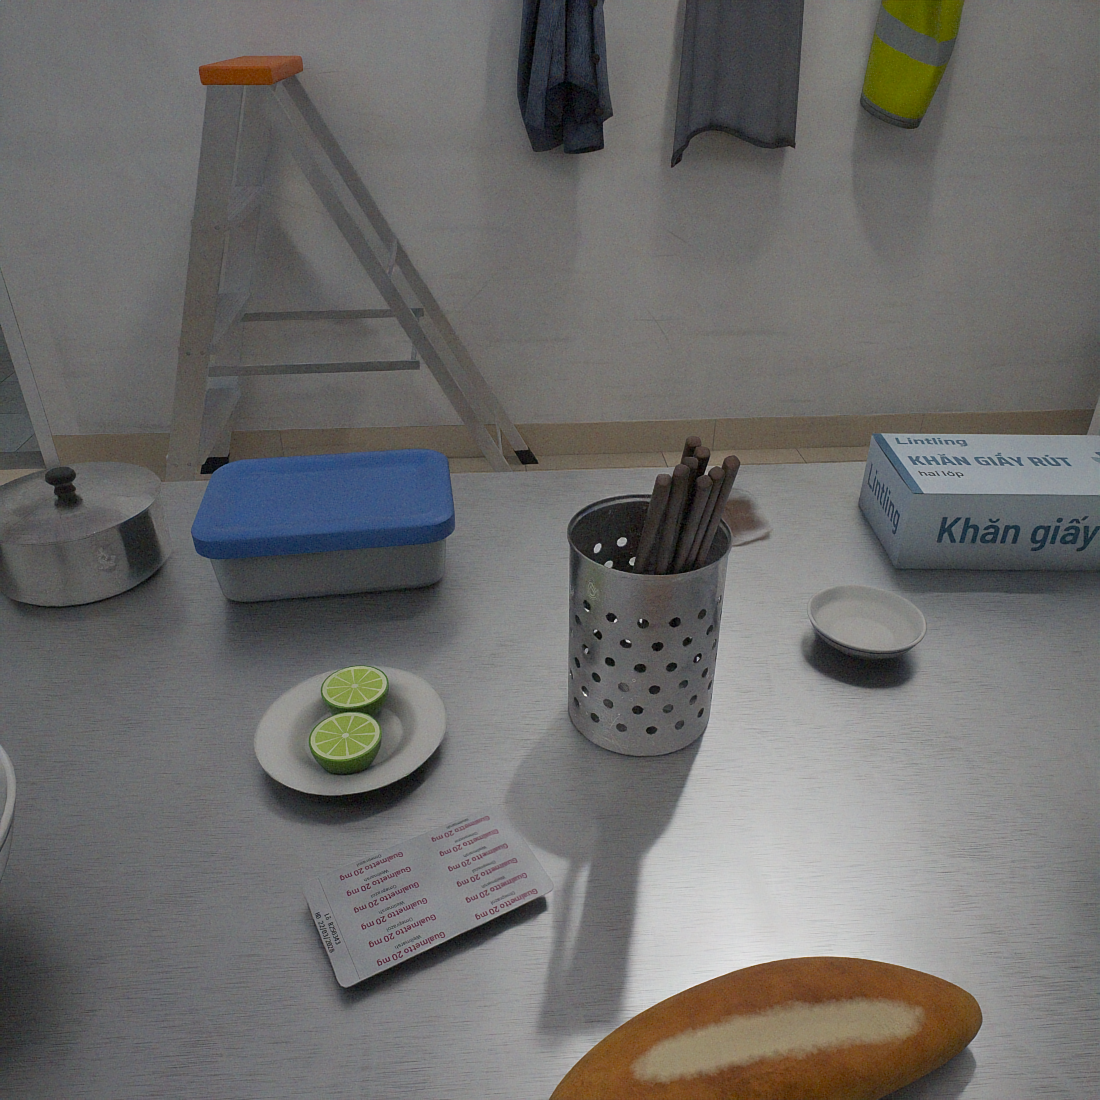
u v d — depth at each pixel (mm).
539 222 2289
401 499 706
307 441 2540
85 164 2148
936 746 557
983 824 504
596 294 2393
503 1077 384
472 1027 403
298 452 2555
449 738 562
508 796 521
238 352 2334
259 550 653
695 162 2242
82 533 654
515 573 727
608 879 472
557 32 1924
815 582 716
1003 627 665
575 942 440
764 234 2344
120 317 2336
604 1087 350
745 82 2074
